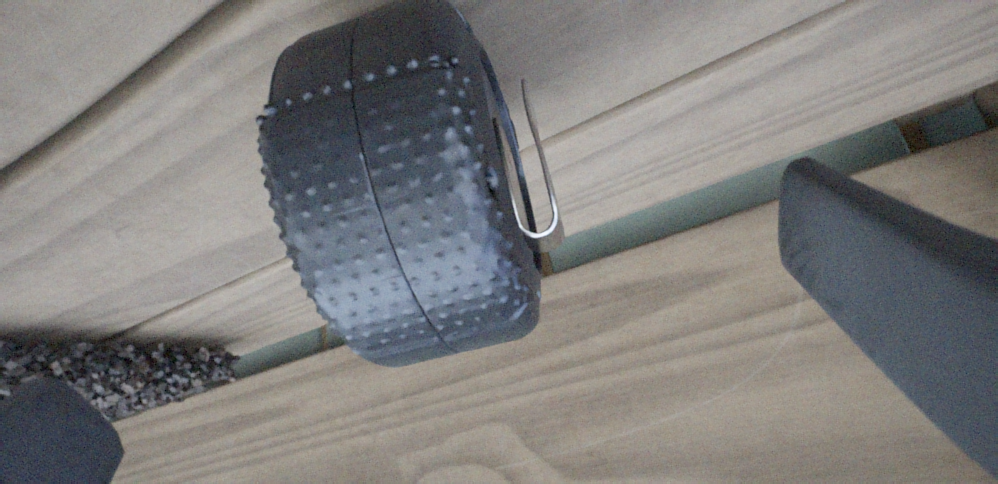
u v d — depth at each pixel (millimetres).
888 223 56
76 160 133
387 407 347
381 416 349
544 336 303
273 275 230
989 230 219
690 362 263
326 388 376
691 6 122
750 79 156
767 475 240
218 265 209
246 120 130
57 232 163
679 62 141
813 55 150
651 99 158
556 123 158
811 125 192
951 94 190
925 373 56
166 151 136
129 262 192
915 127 275
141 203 156
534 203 209
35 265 181
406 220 77
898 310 57
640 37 129
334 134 77
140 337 276
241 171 151
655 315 275
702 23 129
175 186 152
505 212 84
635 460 268
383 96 76
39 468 71
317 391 379
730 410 252
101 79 110
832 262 67
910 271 54
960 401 53
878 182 239
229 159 144
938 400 56
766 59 148
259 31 106
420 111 75
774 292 251
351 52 82
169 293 227
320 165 77
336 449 362
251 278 231
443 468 320
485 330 90
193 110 123
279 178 78
